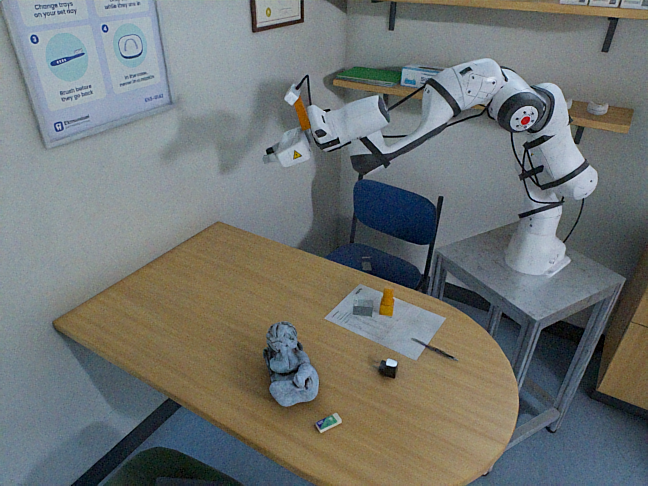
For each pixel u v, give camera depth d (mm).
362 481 990
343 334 1360
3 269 1231
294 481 1780
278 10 1834
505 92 1182
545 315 1386
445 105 1172
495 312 2056
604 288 1498
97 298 1488
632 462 1853
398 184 2544
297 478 1790
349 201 2770
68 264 1390
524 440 1934
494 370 1250
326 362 1269
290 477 1793
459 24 2023
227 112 1771
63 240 1353
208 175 1785
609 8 1534
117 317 1414
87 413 1624
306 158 1127
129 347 1310
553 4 1610
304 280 1575
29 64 1132
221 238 1793
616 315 2175
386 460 1030
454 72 1162
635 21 1708
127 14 1308
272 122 2024
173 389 1189
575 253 1666
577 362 1759
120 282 1558
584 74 1866
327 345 1323
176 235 1735
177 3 1441
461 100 1170
